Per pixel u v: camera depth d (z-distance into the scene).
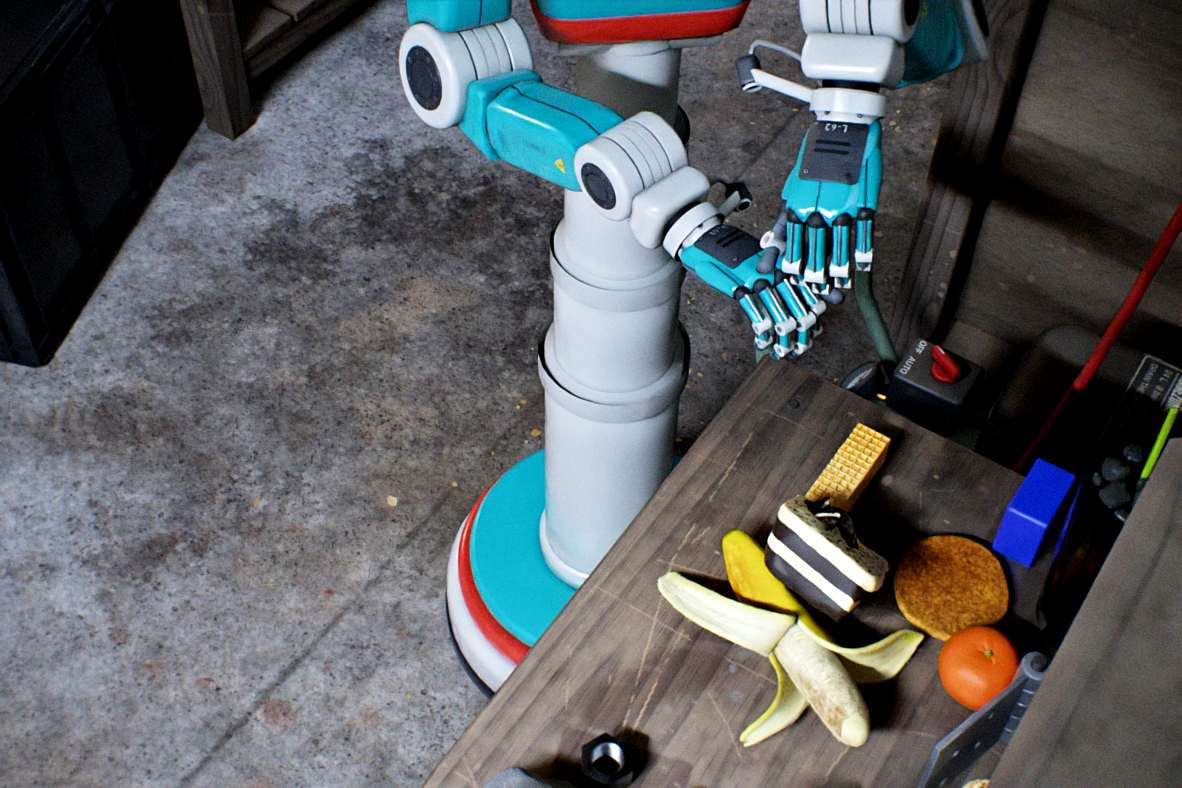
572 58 2.768
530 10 2.857
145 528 2.069
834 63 0.866
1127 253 1.897
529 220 2.488
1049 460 1.555
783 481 1.062
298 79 2.702
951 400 1.720
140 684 1.916
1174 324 1.928
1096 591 0.135
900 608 0.988
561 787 0.875
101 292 2.350
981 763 0.928
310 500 2.109
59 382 2.231
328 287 2.374
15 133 2.043
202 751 1.860
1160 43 1.688
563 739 0.928
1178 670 0.128
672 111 1.354
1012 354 2.097
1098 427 1.547
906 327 2.101
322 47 2.763
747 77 0.924
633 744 0.928
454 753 0.920
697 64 2.769
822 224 0.870
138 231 2.440
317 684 1.925
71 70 2.175
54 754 1.850
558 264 1.495
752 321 0.979
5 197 2.067
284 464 2.148
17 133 2.043
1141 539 0.137
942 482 1.067
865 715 0.900
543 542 1.863
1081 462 1.537
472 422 2.209
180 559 2.039
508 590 1.848
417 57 1.148
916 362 1.754
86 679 1.918
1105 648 0.129
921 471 1.072
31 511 2.081
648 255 1.452
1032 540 0.999
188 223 2.456
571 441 1.651
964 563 1.011
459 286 2.385
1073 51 1.755
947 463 1.078
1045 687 0.128
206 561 2.038
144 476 2.126
